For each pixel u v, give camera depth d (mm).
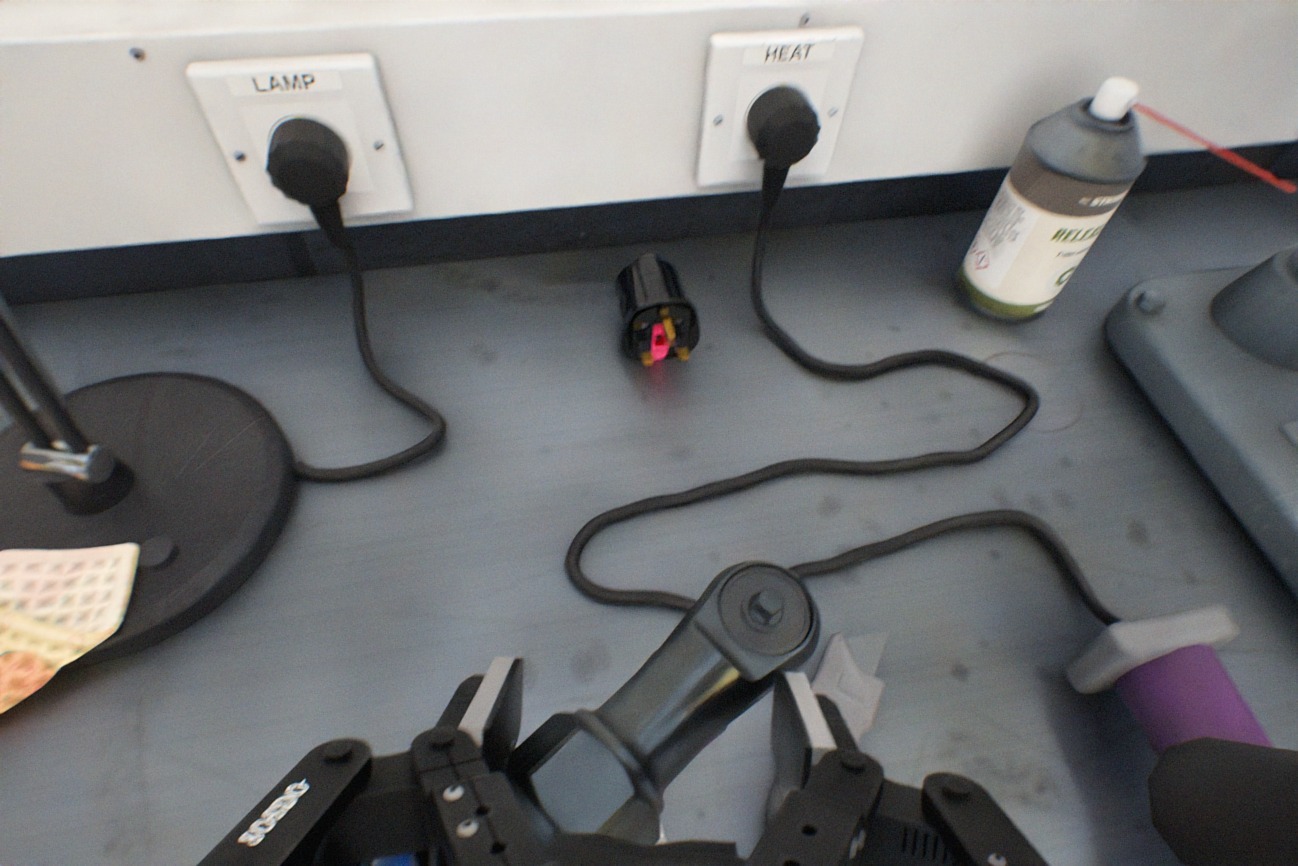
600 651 335
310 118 346
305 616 339
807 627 191
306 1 336
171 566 331
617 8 346
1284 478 374
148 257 467
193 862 279
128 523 341
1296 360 416
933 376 448
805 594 197
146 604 321
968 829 122
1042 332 476
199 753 302
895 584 362
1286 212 569
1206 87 453
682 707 174
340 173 347
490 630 339
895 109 419
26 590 317
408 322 458
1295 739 324
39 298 475
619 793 158
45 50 310
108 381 396
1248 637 352
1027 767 312
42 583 320
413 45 339
